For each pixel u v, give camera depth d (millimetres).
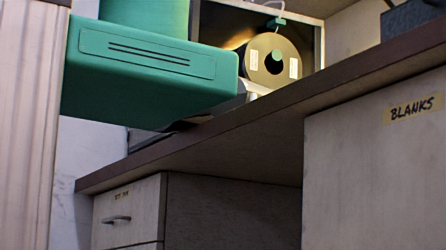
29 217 1105
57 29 1177
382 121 1166
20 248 1090
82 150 2315
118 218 1975
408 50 1055
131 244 1959
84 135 2326
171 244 1839
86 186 2167
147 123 1516
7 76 1125
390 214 1118
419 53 1040
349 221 1201
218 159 1733
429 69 1099
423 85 1096
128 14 1320
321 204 1273
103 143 2347
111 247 2079
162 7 1332
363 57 1143
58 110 1156
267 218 1961
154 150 1778
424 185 1064
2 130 1107
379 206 1143
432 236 1034
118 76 1241
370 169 1175
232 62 1337
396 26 1375
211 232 1889
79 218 2272
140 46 1254
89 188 2174
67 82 1281
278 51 2025
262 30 2142
